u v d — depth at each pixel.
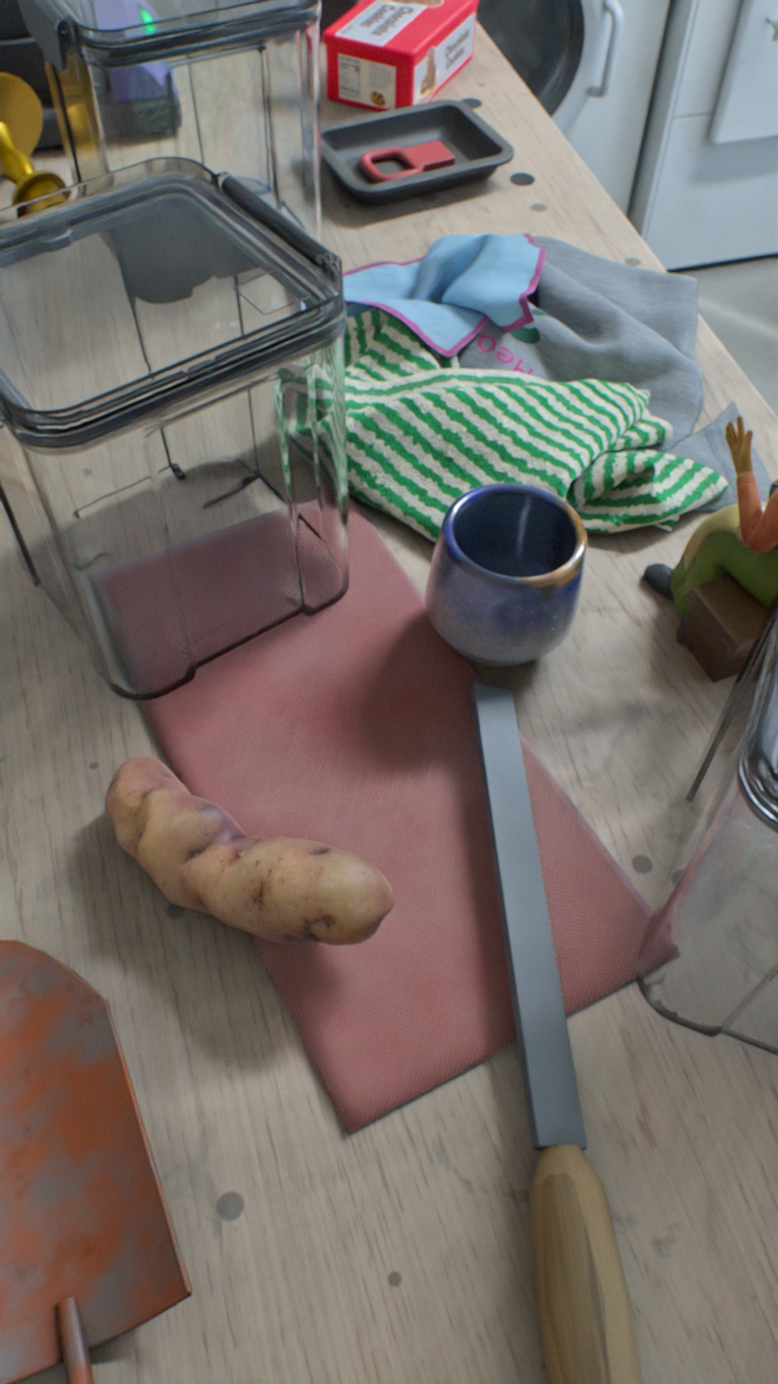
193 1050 0.402
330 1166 0.379
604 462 0.559
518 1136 0.385
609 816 0.465
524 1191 0.374
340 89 0.838
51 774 0.474
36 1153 0.375
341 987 0.414
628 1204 0.372
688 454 0.596
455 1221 0.369
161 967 0.422
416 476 0.564
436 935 0.428
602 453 0.585
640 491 0.554
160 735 0.483
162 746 0.480
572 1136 0.372
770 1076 0.399
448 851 0.451
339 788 0.468
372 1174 0.377
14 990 0.408
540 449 0.553
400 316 0.609
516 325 0.605
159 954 0.425
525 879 0.429
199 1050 0.402
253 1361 0.343
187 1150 0.381
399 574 0.546
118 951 0.425
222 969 0.421
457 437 0.562
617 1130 0.387
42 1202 0.366
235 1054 0.402
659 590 0.538
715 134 2.023
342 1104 0.388
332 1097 0.390
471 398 0.569
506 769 0.460
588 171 0.790
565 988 0.415
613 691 0.505
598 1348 0.323
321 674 0.506
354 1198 0.373
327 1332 0.349
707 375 0.648
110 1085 0.381
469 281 0.633
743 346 2.152
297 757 0.477
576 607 0.485
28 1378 0.340
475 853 0.451
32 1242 0.358
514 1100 0.393
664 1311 0.353
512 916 0.416
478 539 0.513
